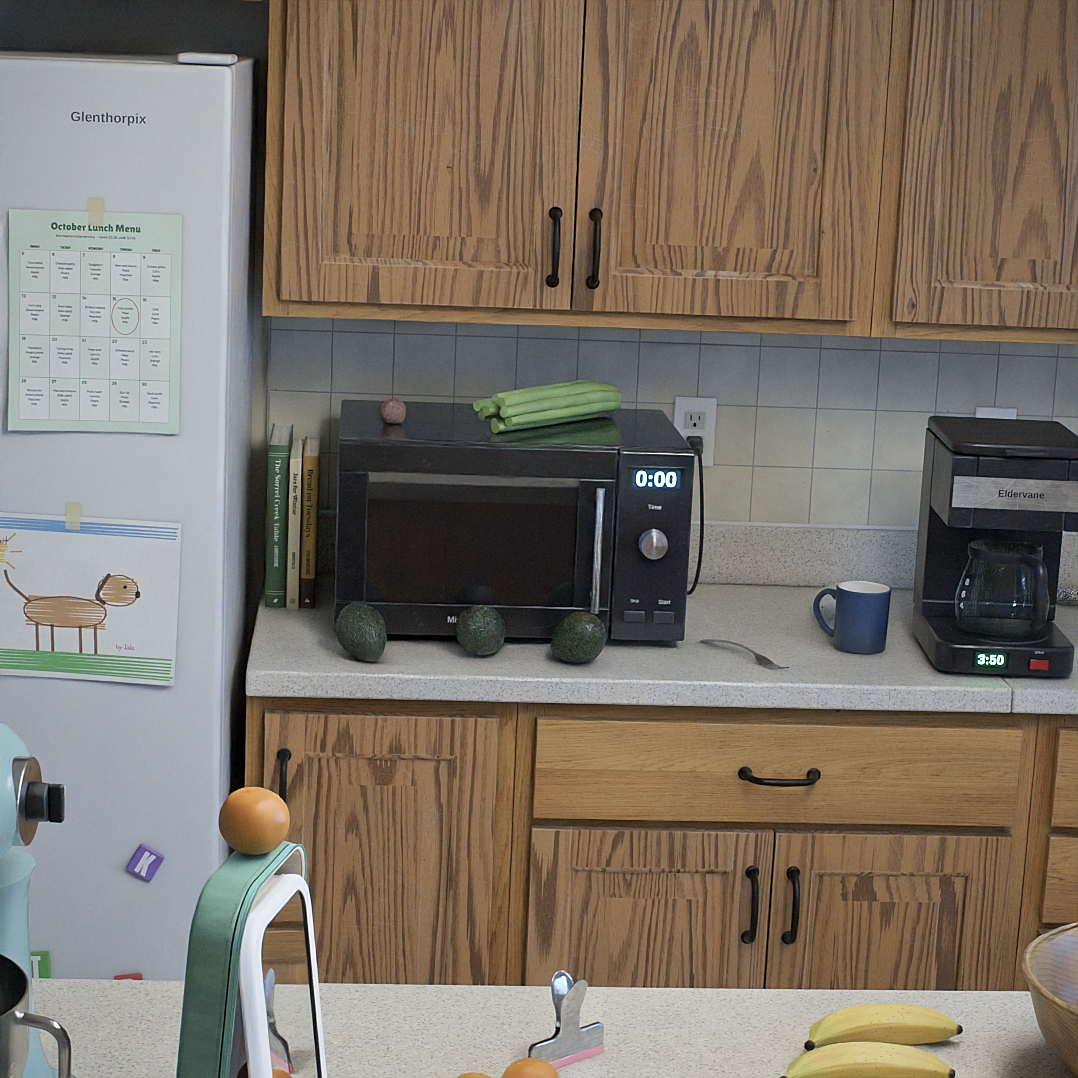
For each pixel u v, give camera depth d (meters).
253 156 3.667
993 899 3.526
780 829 3.496
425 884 3.460
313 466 3.681
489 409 3.590
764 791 3.464
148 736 3.167
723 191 3.574
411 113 3.517
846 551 4.021
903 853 3.500
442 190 3.544
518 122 3.535
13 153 2.996
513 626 3.547
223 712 3.252
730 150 3.562
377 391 3.919
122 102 2.993
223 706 3.249
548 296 3.588
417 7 3.486
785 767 3.459
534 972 3.498
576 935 3.499
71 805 3.180
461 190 3.546
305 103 3.502
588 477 3.508
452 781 3.431
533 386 3.936
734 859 3.483
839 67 3.547
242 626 3.758
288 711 3.401
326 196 3.539
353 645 3.418
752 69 3.539
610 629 3.563
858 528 4.022
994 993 2.323
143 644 3.136
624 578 3.544
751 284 3.606
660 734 3.435
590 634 3.425
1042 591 3.442
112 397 3.068
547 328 3.918
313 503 3.694
